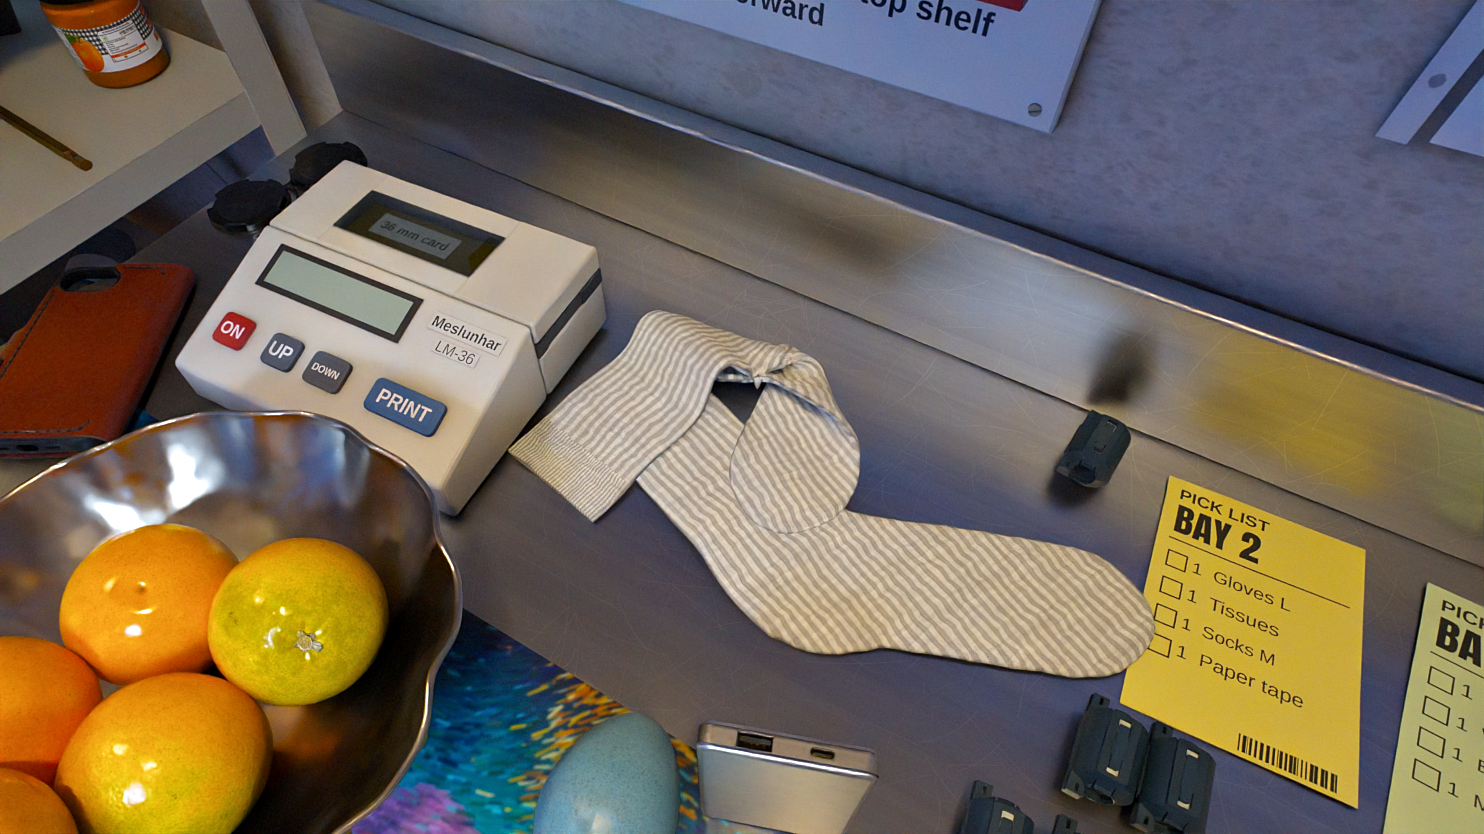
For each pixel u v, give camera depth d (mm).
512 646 432
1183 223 436
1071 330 489
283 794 325
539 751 401
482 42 597
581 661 430
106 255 1046
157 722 281
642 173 583
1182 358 464
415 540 362
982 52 418
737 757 297
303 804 318
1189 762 373
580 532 475
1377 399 423
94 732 279
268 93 718
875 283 543
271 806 322
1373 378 417
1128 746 377
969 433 516
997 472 499
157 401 531
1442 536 459
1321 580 456
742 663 430
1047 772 398
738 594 447
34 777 266
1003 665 426
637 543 471
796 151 521
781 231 554
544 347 499
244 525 390
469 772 395
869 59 452
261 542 389
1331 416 442
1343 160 379
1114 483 495
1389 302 411
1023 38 404
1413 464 438
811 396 498
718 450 503
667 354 525
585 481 490
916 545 465
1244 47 368
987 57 419
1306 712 413
